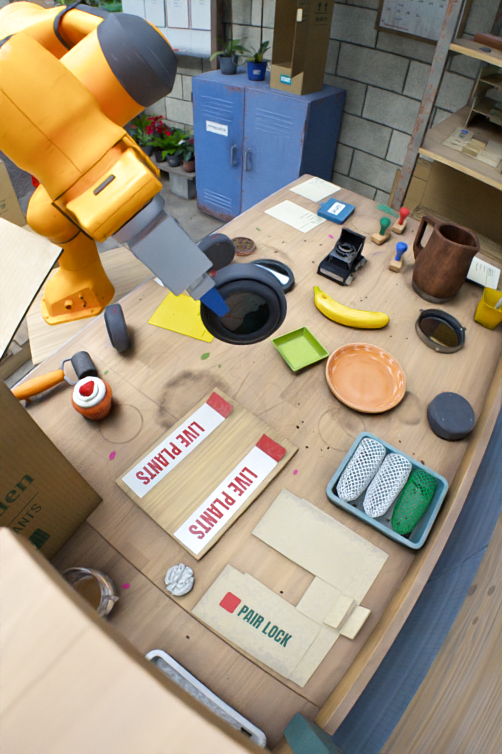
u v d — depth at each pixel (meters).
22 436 0.382
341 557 0.570
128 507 0.613
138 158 0.280
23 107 0.226
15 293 0.325
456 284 0.831
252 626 0.511
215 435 0.679
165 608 0.528
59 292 0.987
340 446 0.686
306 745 0.334
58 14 0.329
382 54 1.579
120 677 0.094
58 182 0.276
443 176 1.251
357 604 0.533
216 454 0.659
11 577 0.107
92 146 0.265
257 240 1.006
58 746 0.081
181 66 2.305
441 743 0.254
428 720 0.298
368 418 0.719
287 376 0.766
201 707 0.099
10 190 1.573
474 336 0.848
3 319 0.324
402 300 0.901
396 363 0.758
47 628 0.100
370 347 0.780
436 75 0.824
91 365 0.726
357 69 1.714
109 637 0.102
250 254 0.972
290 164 1.920
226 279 0.397
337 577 0.553
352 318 0.815
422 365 0.793
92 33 0.275
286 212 1.089
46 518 0.490
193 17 1.875
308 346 0.802
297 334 0.811
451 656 0.352
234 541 0.590
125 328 0.727
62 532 0.546
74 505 0.542
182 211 2.634
